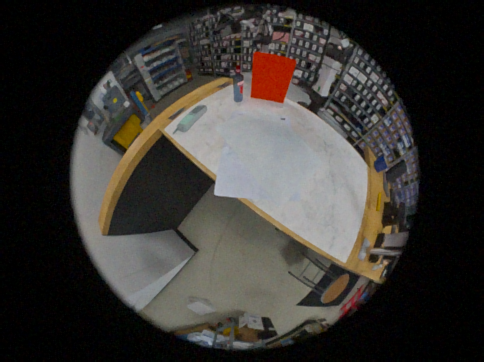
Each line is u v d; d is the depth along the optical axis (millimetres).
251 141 283
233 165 259
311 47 560
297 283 789
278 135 295
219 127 300
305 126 320
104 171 381
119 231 261
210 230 1046
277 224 217
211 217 1096
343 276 307
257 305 665
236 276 860
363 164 286
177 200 759
